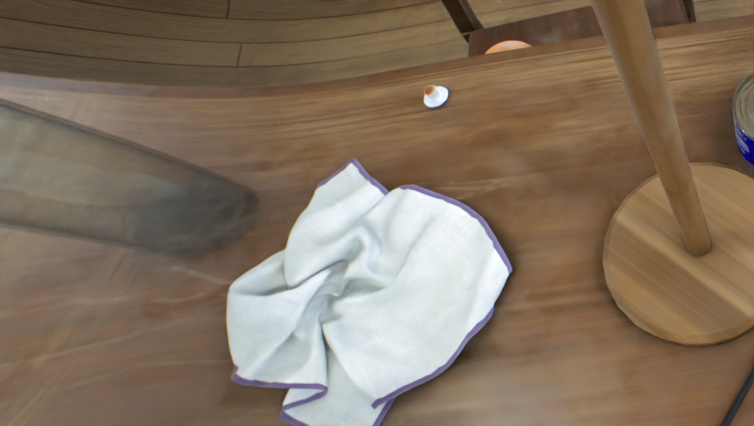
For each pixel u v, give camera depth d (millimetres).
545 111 521
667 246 445
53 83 548
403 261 467
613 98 522
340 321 445
